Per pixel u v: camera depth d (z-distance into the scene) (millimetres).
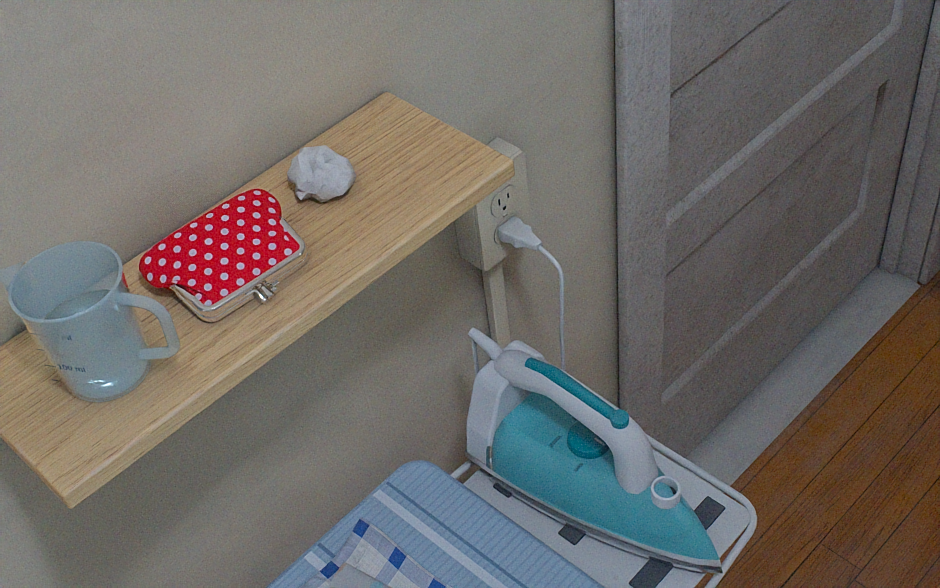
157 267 854
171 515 1084
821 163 2059
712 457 2220
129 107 840
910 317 2418
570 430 1122
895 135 2225
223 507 1134
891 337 2386
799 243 2161
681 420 2115
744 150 1805
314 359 1129
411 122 987
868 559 2049
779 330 2265
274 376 1098
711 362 2090
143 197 887
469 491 1169
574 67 1216
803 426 2256
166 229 918
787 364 2357
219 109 901
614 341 1579
